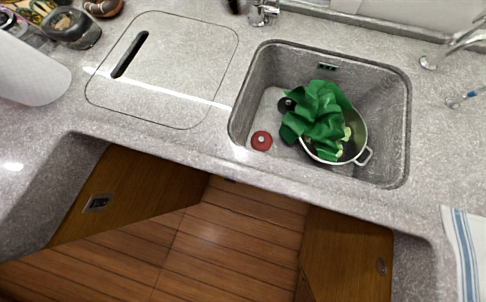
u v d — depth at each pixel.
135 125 0.357
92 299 0.995
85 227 0.428
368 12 0.426
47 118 0.361
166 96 0.380
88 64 0.404
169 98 0.379
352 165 0.537
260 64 0.476
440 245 0.268
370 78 0.460
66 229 0.386
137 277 1.030
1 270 1.034
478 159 0.341
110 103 0.373
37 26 0.405
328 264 0.630
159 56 0.414
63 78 0.375
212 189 1.191
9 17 0.391
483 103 0.381
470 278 0.279
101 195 0.444
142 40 0.483
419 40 0.437
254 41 0.431
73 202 0.385
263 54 0.459
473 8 0.362
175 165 0.750
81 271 1.036
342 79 0.493
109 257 1.060
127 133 0.320
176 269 1.044
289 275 1.040
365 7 0.418
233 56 0.415
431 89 0.391
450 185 0.325
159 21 0.449
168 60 0.411
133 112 0.367
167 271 1.040
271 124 0.578
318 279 0.677
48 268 1.040
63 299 0.994
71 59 0.408
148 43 0.426
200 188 1.110
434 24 0.410
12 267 1.040
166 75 0.397
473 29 0.319
